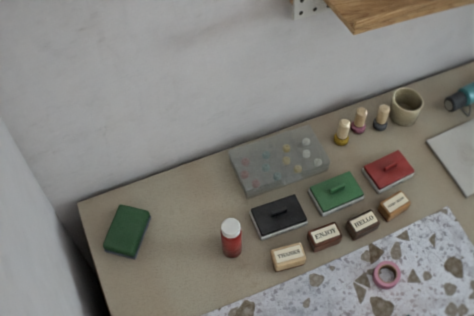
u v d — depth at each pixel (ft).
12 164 2.378
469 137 3.303
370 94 3.631
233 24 2.617
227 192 3.165
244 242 2.967
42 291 2.058
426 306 2.664
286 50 2.928
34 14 2.086
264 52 2.871
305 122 3.455
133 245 2.884
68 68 2.404
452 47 3.586
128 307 2.756
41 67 2.327
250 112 3.246
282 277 2.832
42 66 2.326
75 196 3.194
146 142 3.071
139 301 2.775
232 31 2.653
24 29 2.122
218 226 3.033
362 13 2.356
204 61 2.744
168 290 2.810
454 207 3.028
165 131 3.063
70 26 2.222
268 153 3.250
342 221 3.017
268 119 3.378
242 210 3.089
